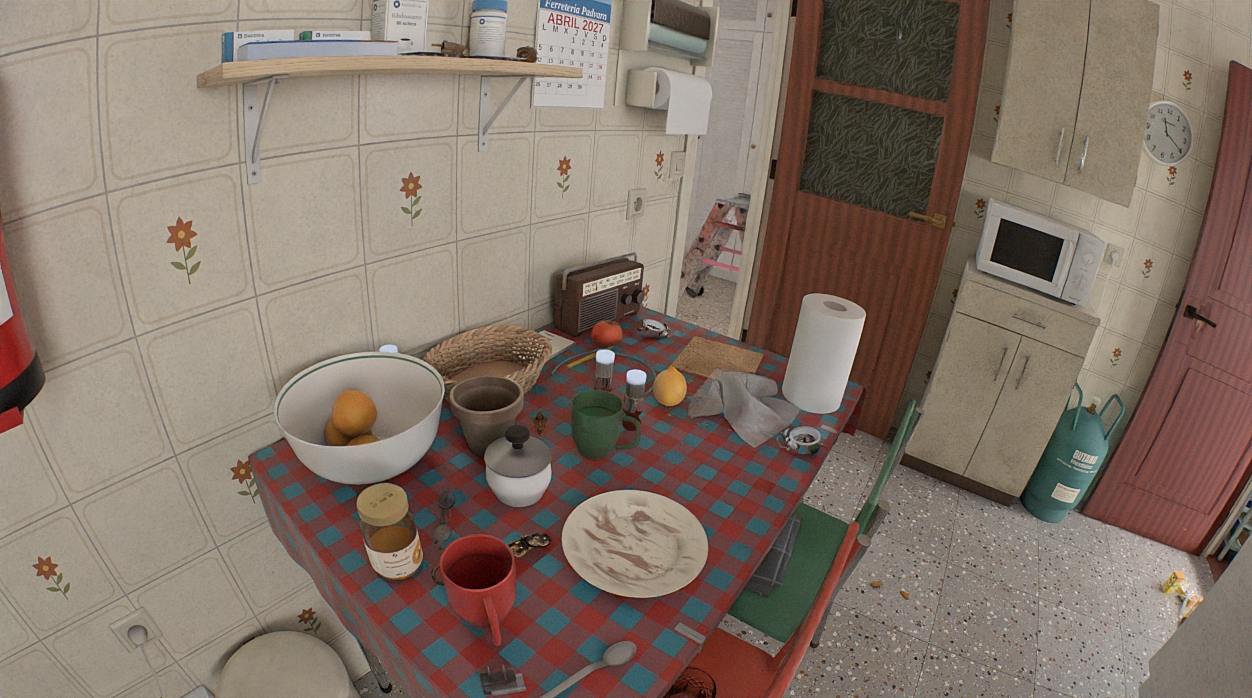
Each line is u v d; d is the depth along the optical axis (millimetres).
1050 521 1728
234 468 699
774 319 2442
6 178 303
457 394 798
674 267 1705
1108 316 1625
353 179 749
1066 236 1412
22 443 379
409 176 835
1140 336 1547
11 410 281
